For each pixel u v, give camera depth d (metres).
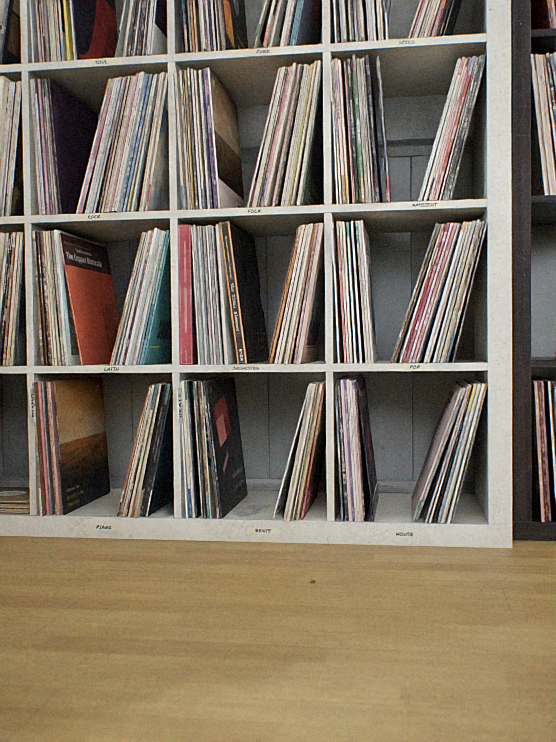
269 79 2.081
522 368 1.919
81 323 2.037
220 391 2.083
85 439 2.178
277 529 1.934
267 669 1.176
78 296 2.048
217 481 1.957
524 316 1.915
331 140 1.905
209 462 1.976
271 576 1.651
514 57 1.902
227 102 2.105
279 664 1.194
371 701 1.066
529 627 1.338
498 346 1.848
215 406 2.014
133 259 2.470
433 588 1.558
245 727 0.997
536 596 1.502
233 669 1.177
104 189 1.972
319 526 1.919
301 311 1.941
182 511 1.982
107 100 1.974
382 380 2.371
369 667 1.179
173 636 1.314
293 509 1.952
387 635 1.308
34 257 2.012
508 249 1.839
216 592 1.548
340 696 1.083
